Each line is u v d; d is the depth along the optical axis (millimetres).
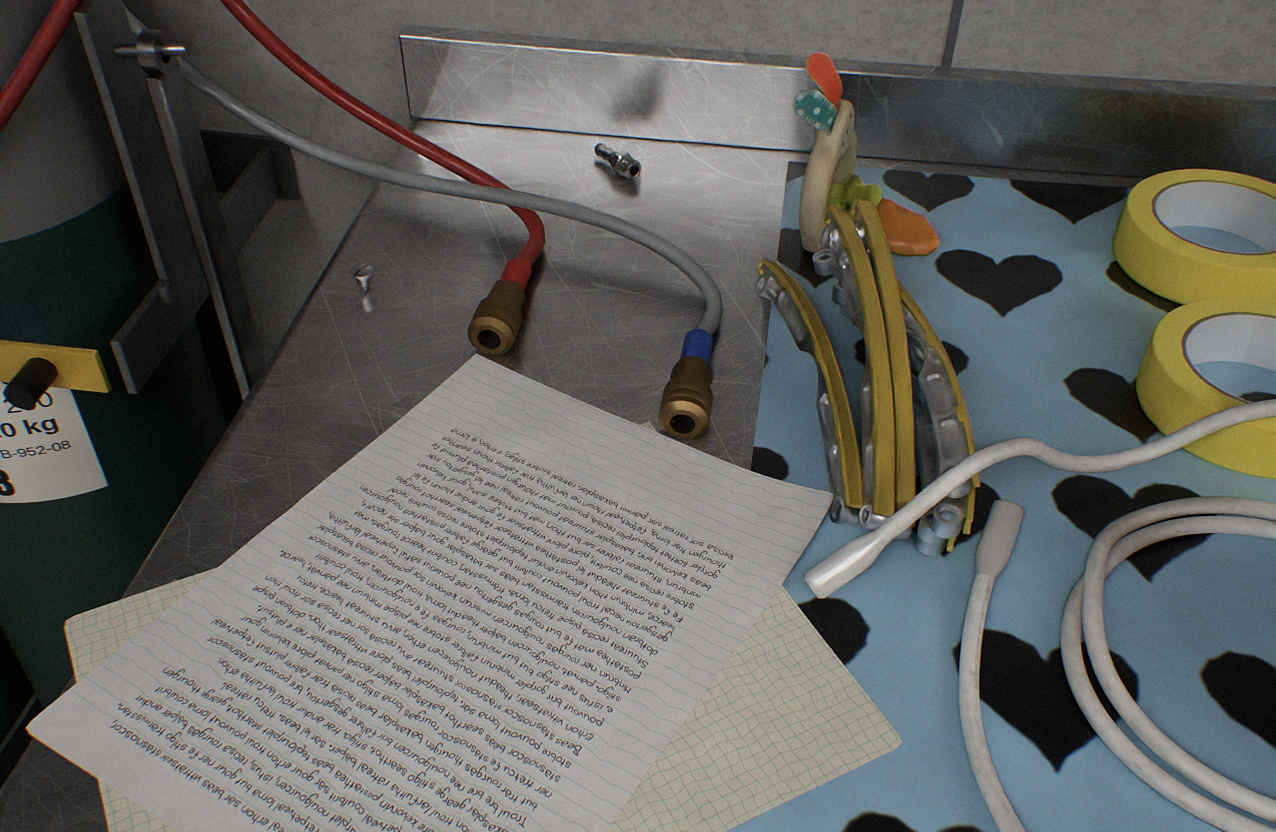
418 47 828
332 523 571
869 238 638
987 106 799
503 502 583
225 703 497
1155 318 701
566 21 822
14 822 460
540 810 463
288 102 893
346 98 751
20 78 682
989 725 495
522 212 748
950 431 561
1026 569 558
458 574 548
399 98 877
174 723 490
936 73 795
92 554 904
